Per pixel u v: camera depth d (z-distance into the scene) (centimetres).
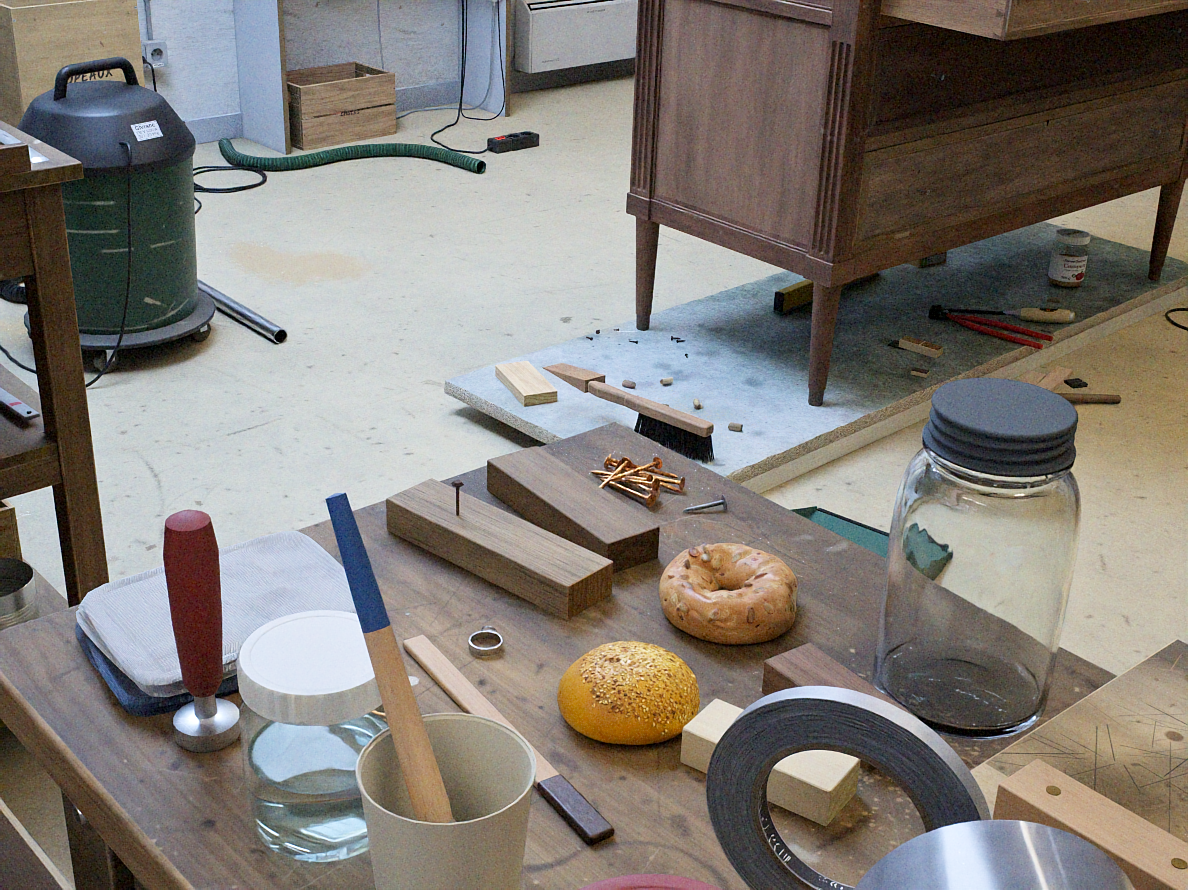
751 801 67.8
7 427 193.9
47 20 398.0
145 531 262.3
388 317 355.9
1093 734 80.3
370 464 287.7
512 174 466.2
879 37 271.0
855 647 90.3
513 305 365.4
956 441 77.3
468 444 296.6
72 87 316.2
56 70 404.2
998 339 336.0
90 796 77.8
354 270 382.9
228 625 86.3
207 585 75.9
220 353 333.6
